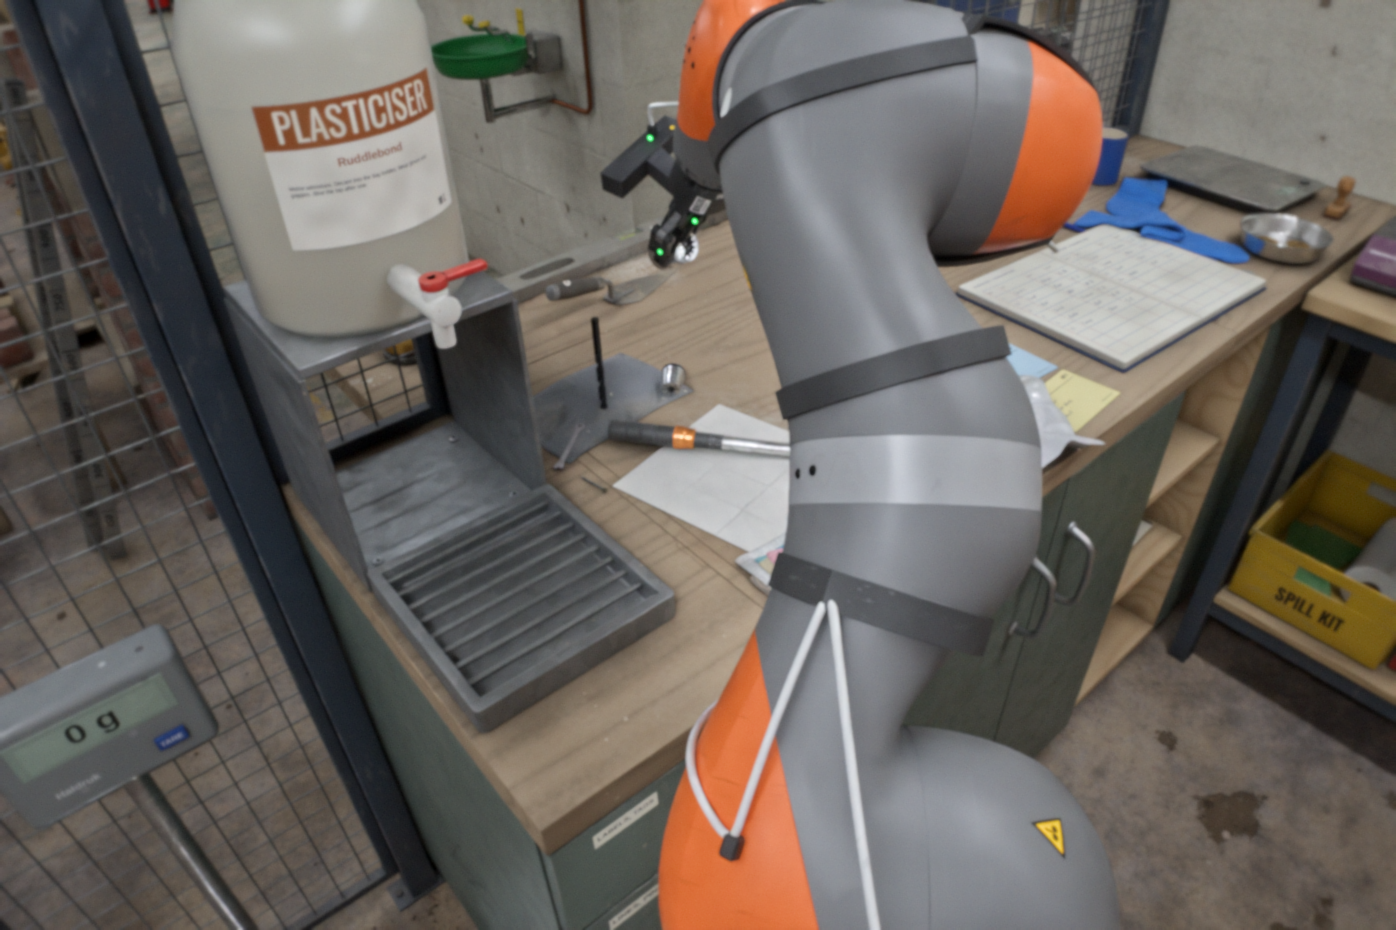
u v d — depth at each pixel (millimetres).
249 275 804
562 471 1095
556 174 2998
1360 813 1671
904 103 447
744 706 457
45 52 744
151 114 820
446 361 1110
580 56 2617
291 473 1033
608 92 2584
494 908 1176
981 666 1239
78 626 2168
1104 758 1801
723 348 1315
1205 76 1890
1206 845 1640
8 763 903
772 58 458
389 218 766
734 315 1394
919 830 420
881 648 432
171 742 1019
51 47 744
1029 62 465
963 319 458
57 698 922
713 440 1099
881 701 432
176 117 5770
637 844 838
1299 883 1570
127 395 3022
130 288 878
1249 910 1537
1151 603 1915
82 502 2314
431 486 1072
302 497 1041
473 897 1318
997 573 443
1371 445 1929
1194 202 1718
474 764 825
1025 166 470
